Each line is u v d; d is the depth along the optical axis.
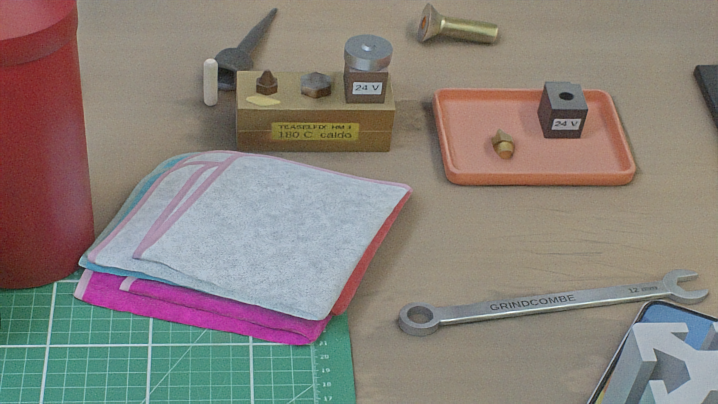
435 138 0.856
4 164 0.664
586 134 0.863
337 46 0.923
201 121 0.854
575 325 0.742
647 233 0.802
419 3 0.968
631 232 0.801
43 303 0.727
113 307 0.725
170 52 0.906
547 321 0.743
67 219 0.712
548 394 0.705
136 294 0.731
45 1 0.624
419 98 0.885
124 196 0.798
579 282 0.767
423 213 0.803
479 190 0.821
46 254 0.718
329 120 0.818
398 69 0.908
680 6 0.986
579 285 0.766
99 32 0.918
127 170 0.815
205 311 0.723
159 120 0.852
